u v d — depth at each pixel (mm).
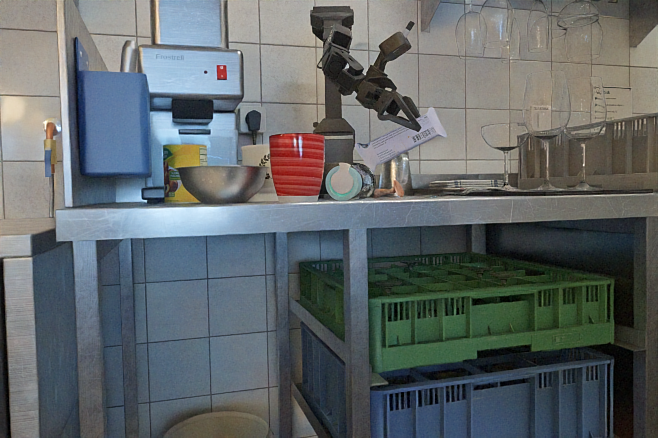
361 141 1429
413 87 1467
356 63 966
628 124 1108
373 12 1427
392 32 1444
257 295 1362
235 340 1350
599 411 987
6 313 649
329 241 1413
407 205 776
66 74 695
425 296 859
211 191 778
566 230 1213
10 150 1190
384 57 932
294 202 762
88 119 745
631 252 1042
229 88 1015
